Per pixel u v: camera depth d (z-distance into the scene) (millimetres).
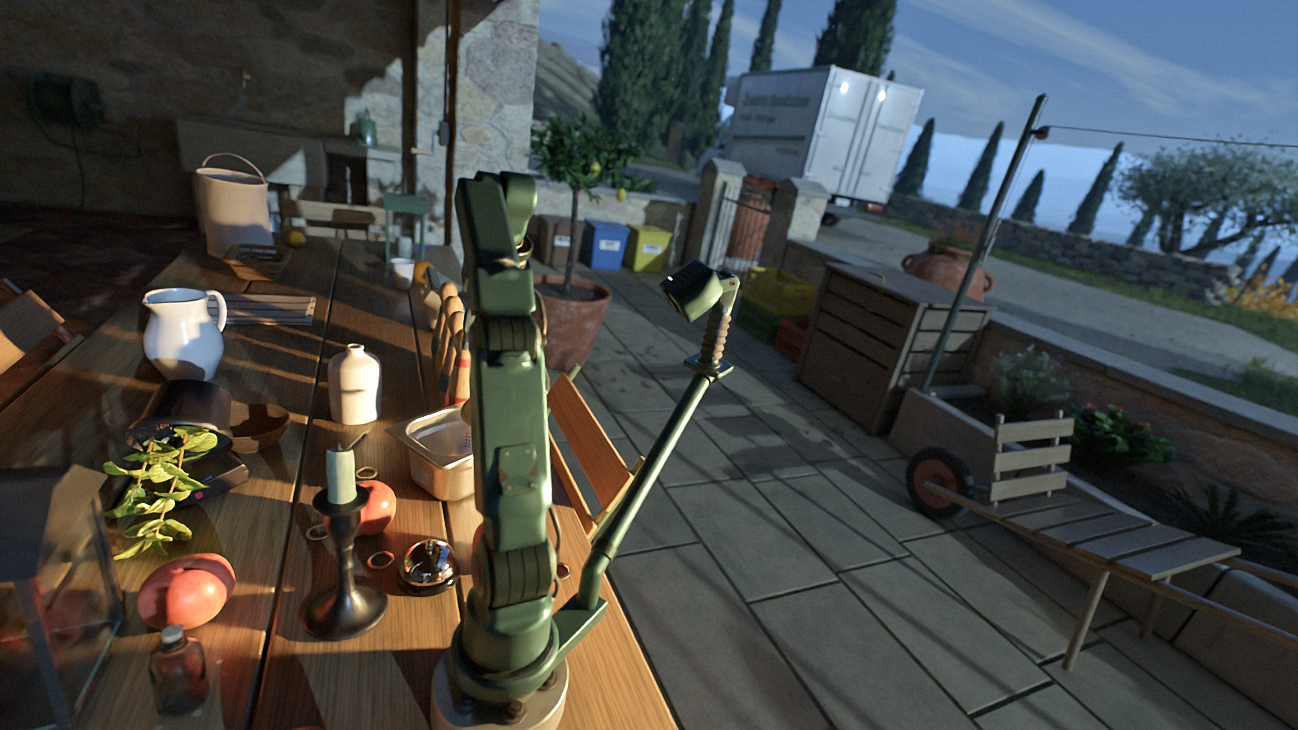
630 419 2935
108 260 3614
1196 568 2037
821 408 3521
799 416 3351
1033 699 1755
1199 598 1580
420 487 970
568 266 3248
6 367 1062
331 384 1072
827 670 1706
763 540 2223
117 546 756
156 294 1096
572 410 1215
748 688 1598
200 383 843
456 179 2647
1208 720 1827
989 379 3307
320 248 2123
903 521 2525
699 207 6174
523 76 2582
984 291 4676
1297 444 2231
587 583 665
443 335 1249
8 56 4002
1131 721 1757
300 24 4497
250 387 1161
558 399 1281
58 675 529
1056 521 2018
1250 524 2199
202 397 833
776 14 48969
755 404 3394
